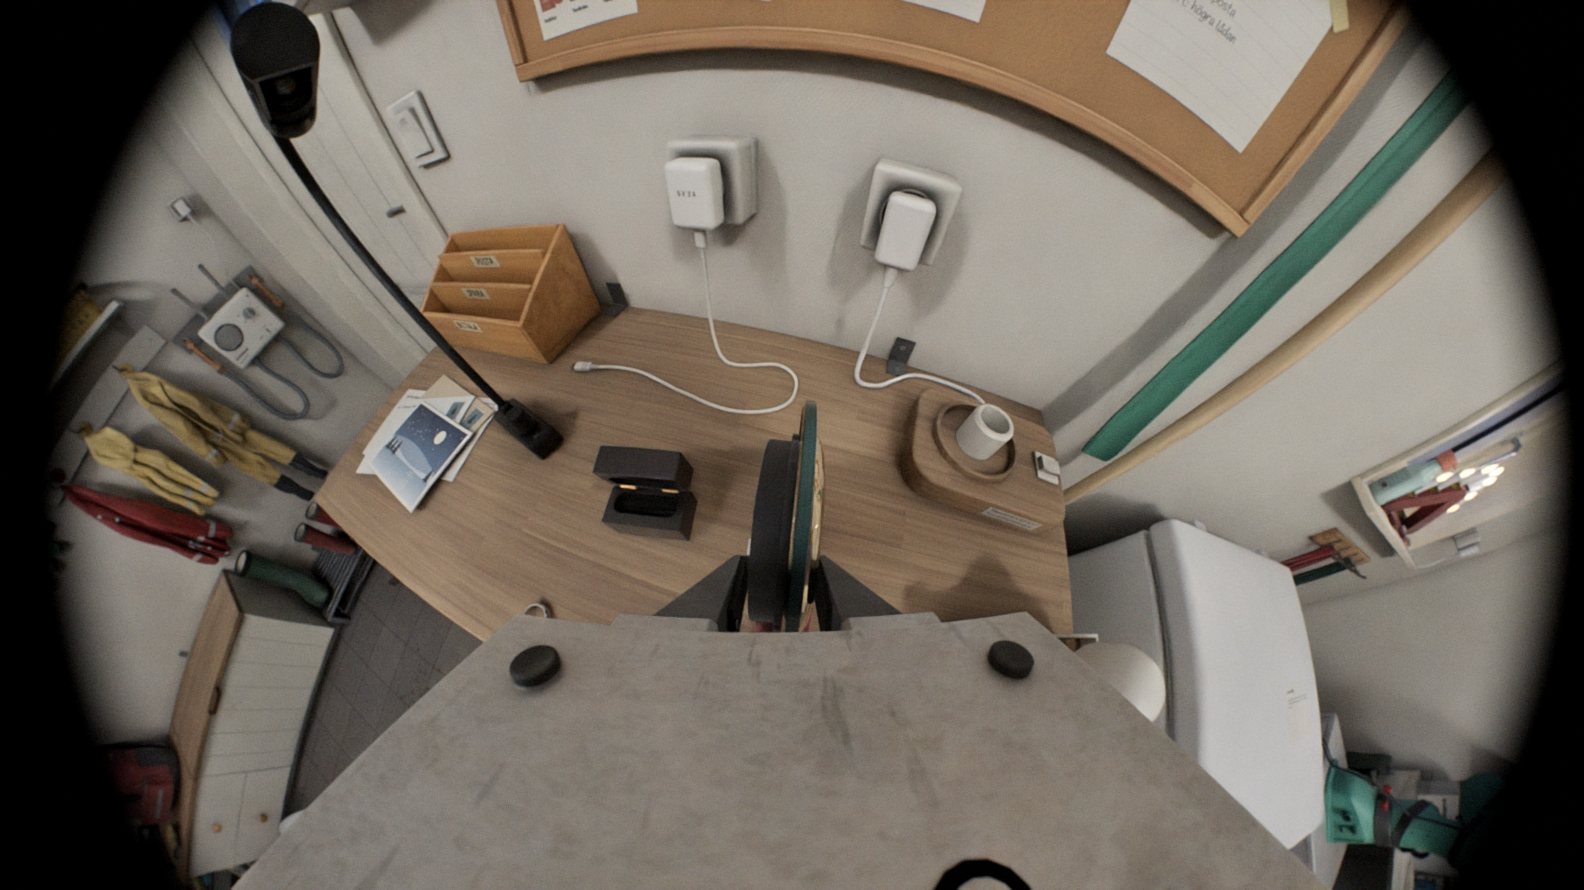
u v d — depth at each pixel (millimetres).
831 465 281
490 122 159
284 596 470
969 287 259
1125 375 272
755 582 97
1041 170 157
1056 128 130
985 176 175
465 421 255
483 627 178
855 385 333
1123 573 388
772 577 96
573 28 100
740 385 315
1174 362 197
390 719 568
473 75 115
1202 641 240
